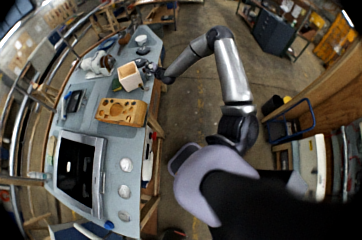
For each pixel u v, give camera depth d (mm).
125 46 936
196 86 1662
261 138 1326
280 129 1215
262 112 1458
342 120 378
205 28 2336
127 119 559
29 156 821
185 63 404
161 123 1473
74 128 640
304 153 729
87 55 967
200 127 1432
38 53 382
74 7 2533
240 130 247
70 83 822
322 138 585
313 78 1760
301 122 1083
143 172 1011
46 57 475
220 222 72
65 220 812
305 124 1000
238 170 199
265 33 1716
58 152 526
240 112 254
